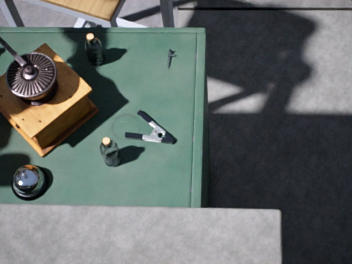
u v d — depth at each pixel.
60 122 1.477
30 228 1.371
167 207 1.375
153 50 1.610
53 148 1.509
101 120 1.536
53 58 1.487
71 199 1.457
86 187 1.467
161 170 1.474
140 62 1.597
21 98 1.445
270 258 1.315
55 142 1.507
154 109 1.541
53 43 1.635
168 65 1.582
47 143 1.499
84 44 1.629
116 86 1.573
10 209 1.391
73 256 1.340
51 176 1.483
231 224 1.349
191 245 1.335
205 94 1.662
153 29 1.639
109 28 1.648
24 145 1.520
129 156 1.493
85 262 1.333
